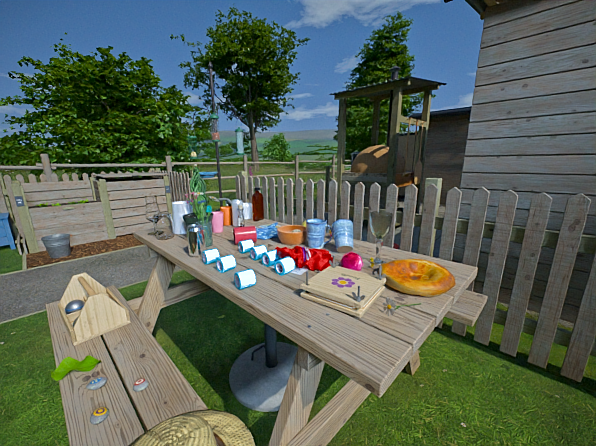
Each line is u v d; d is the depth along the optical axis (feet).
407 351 1.764
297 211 7.888
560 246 4.016
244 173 9.927
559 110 5.466
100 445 2.082
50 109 18.741
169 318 6.252
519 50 5.719
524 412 3.844
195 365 4.802
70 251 11.063
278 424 2.179
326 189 20.611
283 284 2.750
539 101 5.646
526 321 4.531
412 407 3.941
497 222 4.511
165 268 4.600
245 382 4.189
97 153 19.104
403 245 5.763
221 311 6.517
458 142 19.317
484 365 4.723
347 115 51.078
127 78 19.989
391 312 2.134
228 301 6.977
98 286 4.122
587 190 5.396
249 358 4.686
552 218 5.840
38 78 18.708
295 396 2.162
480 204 4.635
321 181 7.037
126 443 2.095
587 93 5.162
